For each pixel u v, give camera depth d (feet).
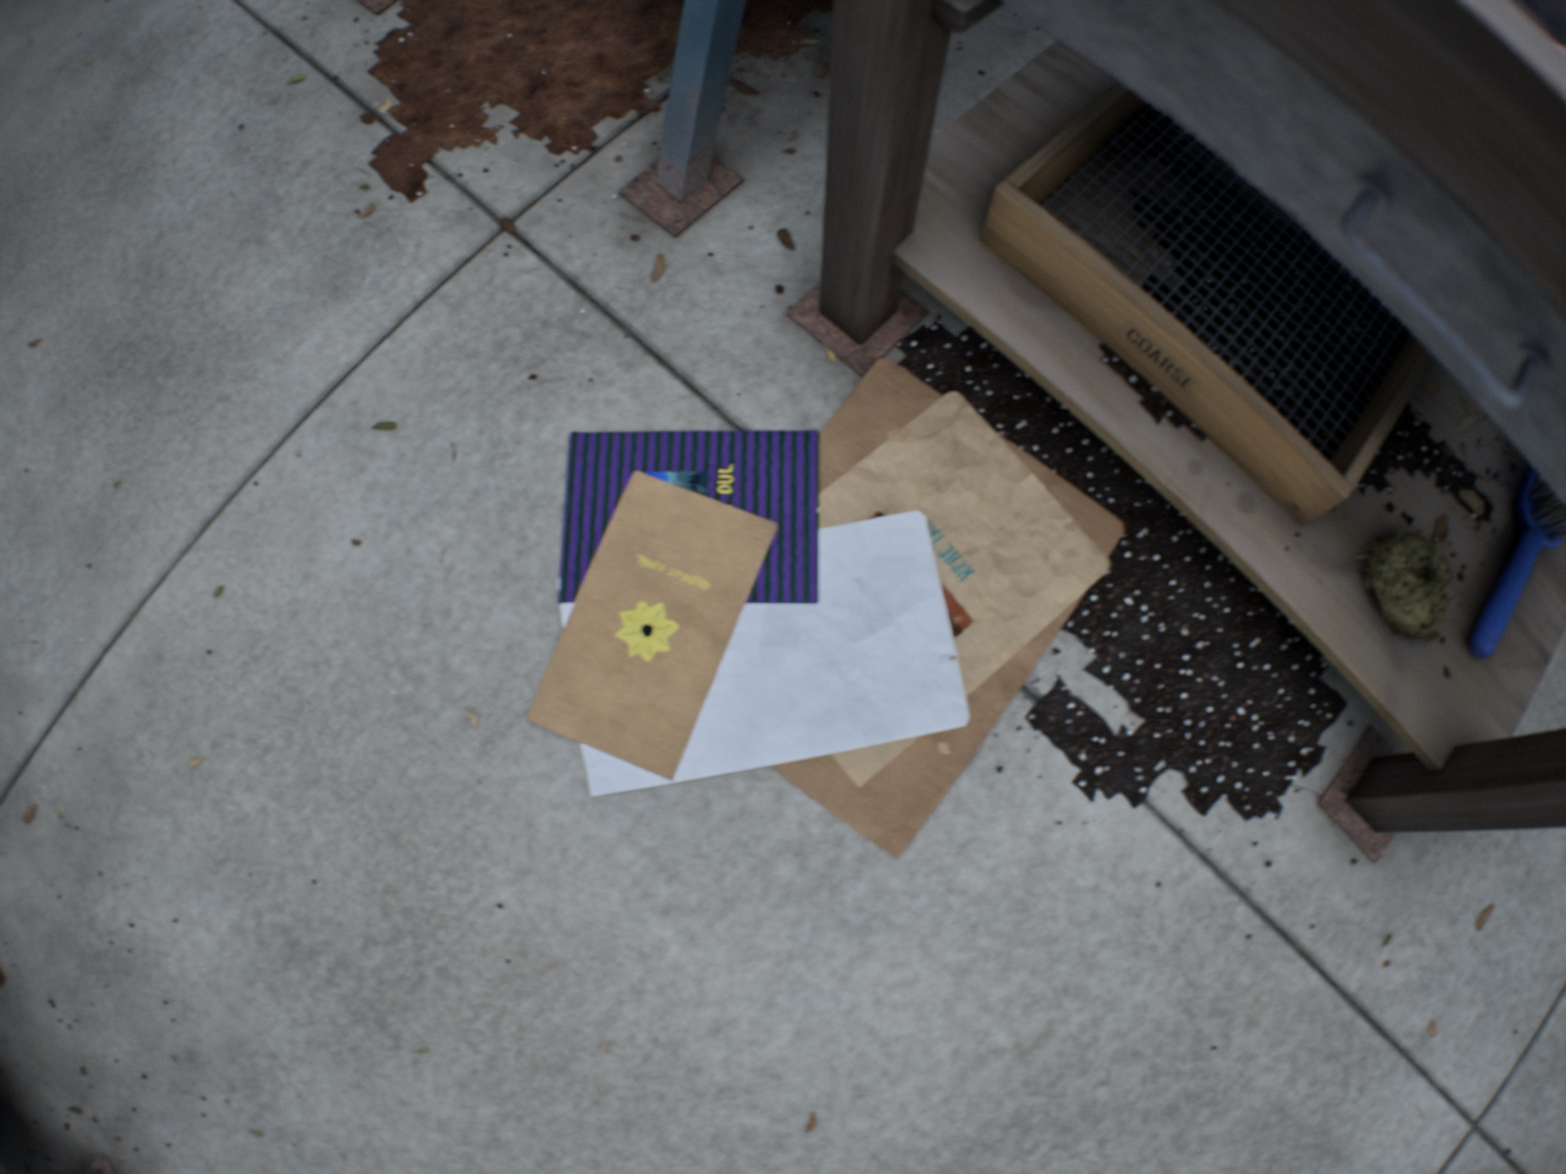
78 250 2.987
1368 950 2.448
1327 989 2.427
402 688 2.628
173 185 3.034
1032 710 2.616
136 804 2.539
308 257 2.937
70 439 2.807
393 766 2.581
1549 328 1.099
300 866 2.513
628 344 2.848
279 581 2.695
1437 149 0.909
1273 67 1.185
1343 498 2.030
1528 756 1.756
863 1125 2.371
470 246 2.931
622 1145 2.354
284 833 2.533
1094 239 2.397
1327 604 2.218
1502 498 2.283
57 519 2.742
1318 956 2.450
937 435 2.773
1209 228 2.414
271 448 2.795
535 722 2.603
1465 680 2.172
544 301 2.883
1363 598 2.221
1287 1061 2.381
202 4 3.275
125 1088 2.325
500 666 2.643
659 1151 2.351
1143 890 2.508
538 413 2.802
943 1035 2.427
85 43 3.277
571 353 2.843
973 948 2.480
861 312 2.640
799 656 2.639
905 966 2.471
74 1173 2.228
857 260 2.410
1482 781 1.884
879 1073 2.405
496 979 2.456
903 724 2.597
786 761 2.581
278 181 3.014
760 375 2.825
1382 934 2.457
